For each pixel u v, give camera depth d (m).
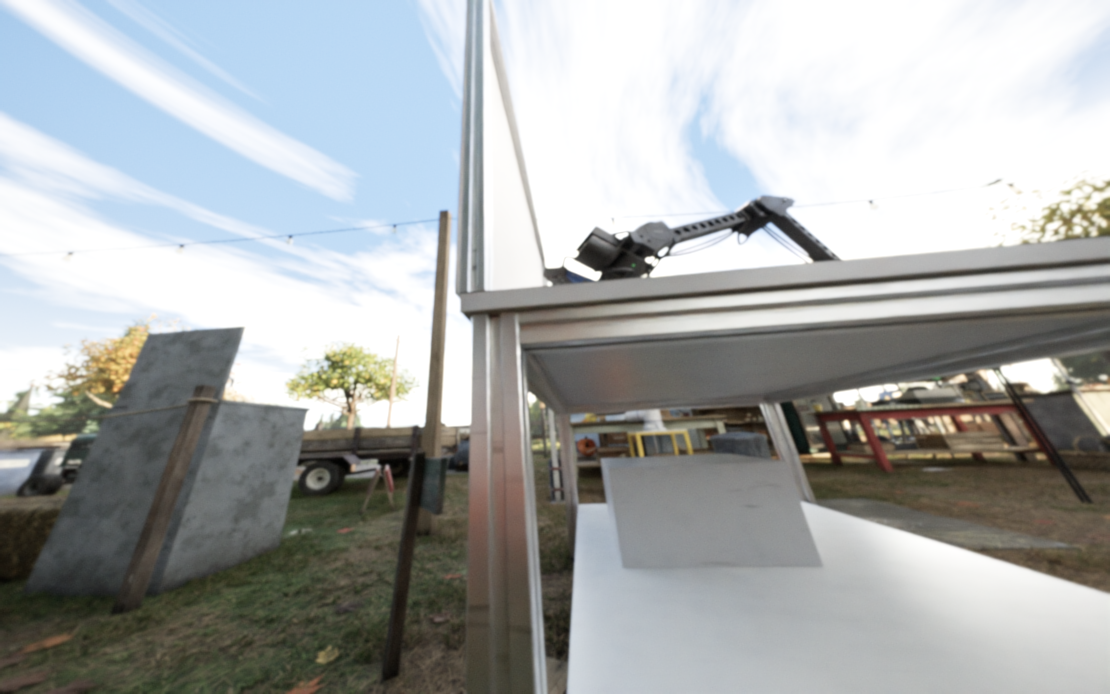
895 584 0.571
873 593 0.545
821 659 0.398
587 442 4.525
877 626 0.457
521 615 0.239
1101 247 0.291
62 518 1.253
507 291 0.344
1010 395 0.669
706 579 0.623
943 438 3.271
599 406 1.450
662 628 0.475
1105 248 0.290
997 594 0.524
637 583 0.620
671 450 5.205
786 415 5.291
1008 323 0.478
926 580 0.580
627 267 0.495
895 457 4.138
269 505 1.533
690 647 0.431
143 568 1.044
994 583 0.559
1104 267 0.293
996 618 0.462
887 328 0.333
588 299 0.329
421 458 0.871
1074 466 2.716
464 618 0.868
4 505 1.499
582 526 1.022
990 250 0.302
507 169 0.880
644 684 0.372
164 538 1.180
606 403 1.454
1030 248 0.298
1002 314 0.316
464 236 0.381
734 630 0.463
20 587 1.218
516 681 0.225
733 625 0.475
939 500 1.882
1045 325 0.498
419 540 1.590
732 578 0.623
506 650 0.241
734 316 0.314
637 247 0.500
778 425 1.338
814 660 0.397
